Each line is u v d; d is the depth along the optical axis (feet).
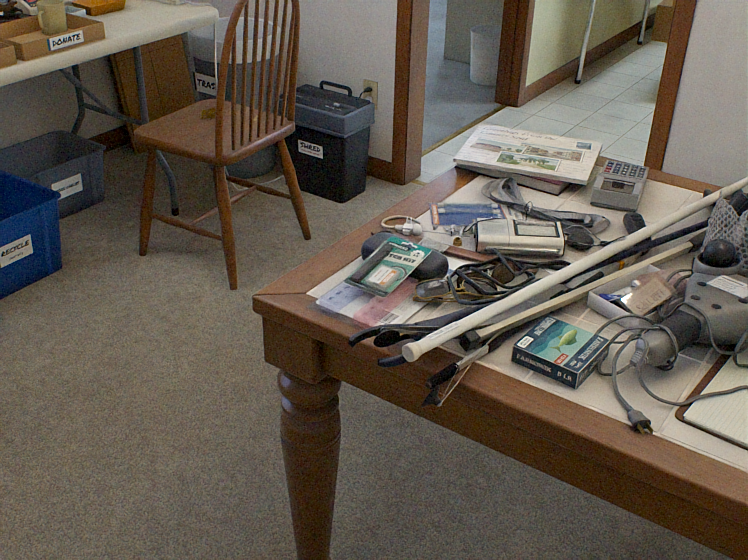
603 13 16.466
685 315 4.176
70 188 10.686
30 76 8.308
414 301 4.673
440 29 18.508
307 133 11.058
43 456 7.189
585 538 6.558
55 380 8.056
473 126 13.738
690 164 9.422
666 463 3.650
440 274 4.804
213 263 9.928
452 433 7.538
